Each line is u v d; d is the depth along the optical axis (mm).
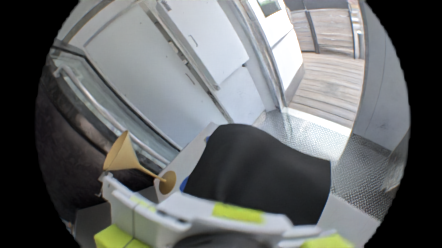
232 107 1360
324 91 1372
